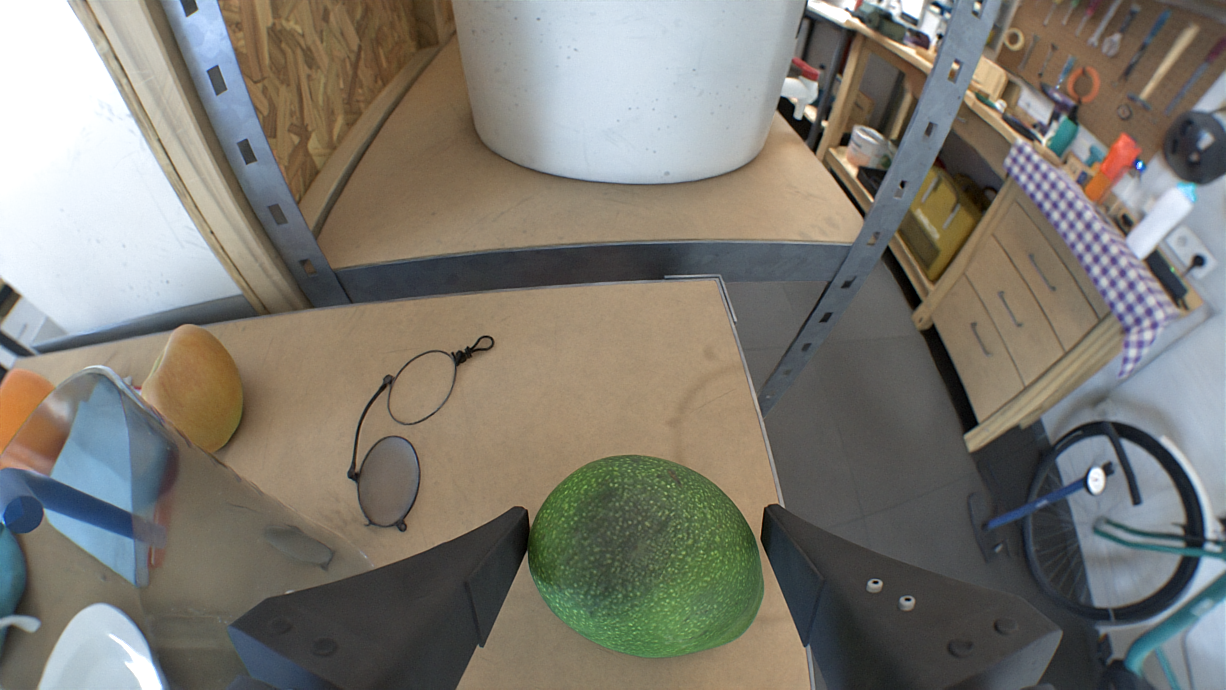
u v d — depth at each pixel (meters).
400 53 0.469
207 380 0.139
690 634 0.092
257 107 0.203
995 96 0.921
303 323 0.220
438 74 0.459
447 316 0.226
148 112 0.098
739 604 0.100
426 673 0.050
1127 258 0.415
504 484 0.176
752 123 0.282
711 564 0.094
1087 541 0.708
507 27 0.208
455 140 0.341
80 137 0.082
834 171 2.026
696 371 0.212
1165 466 0.356
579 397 0.202
